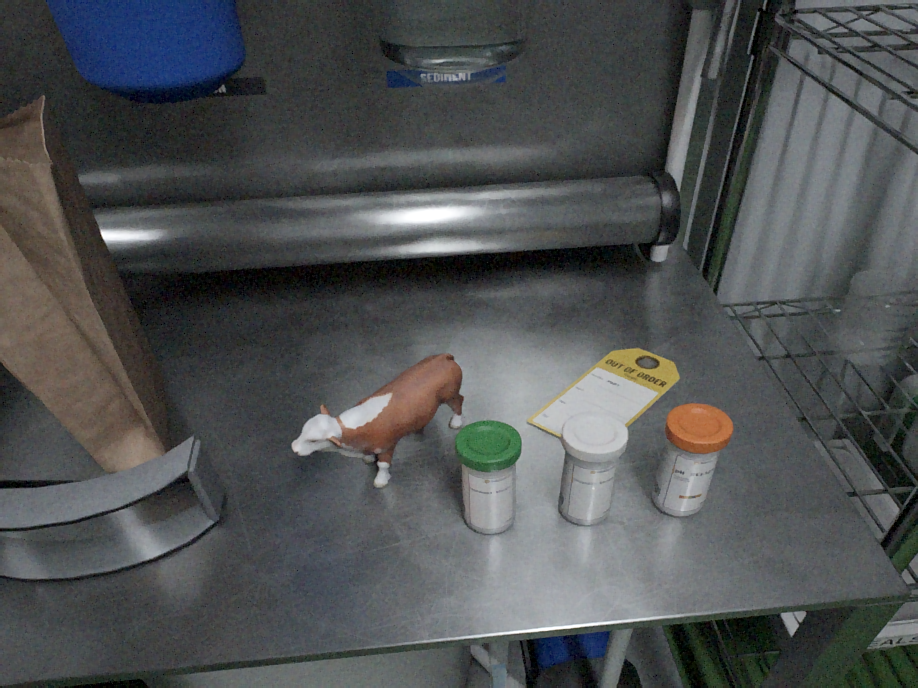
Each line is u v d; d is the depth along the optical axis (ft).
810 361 3.507
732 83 2.464
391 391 1.685
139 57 1.484
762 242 2.961
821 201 2.847
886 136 2.671
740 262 3.024
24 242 1.347
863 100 2.559
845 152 2.701
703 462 1.515
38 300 1.461
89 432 1.694
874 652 3.658
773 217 2.878
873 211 2.907
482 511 1.564
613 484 1.572
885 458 4.163
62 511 1.421
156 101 1.607
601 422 1.512
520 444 1.462
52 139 1.404
